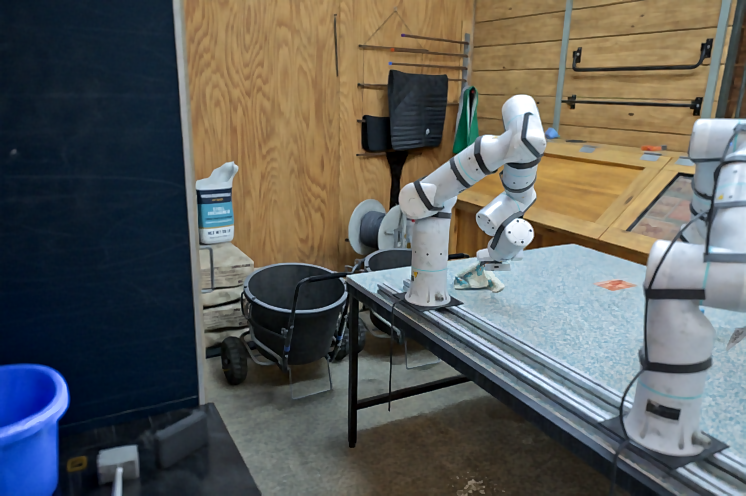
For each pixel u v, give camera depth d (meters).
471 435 2.778
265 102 4.291
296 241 4.682
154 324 1.247
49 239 1.114
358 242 4.443
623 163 3.366
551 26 4.226
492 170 1.761
